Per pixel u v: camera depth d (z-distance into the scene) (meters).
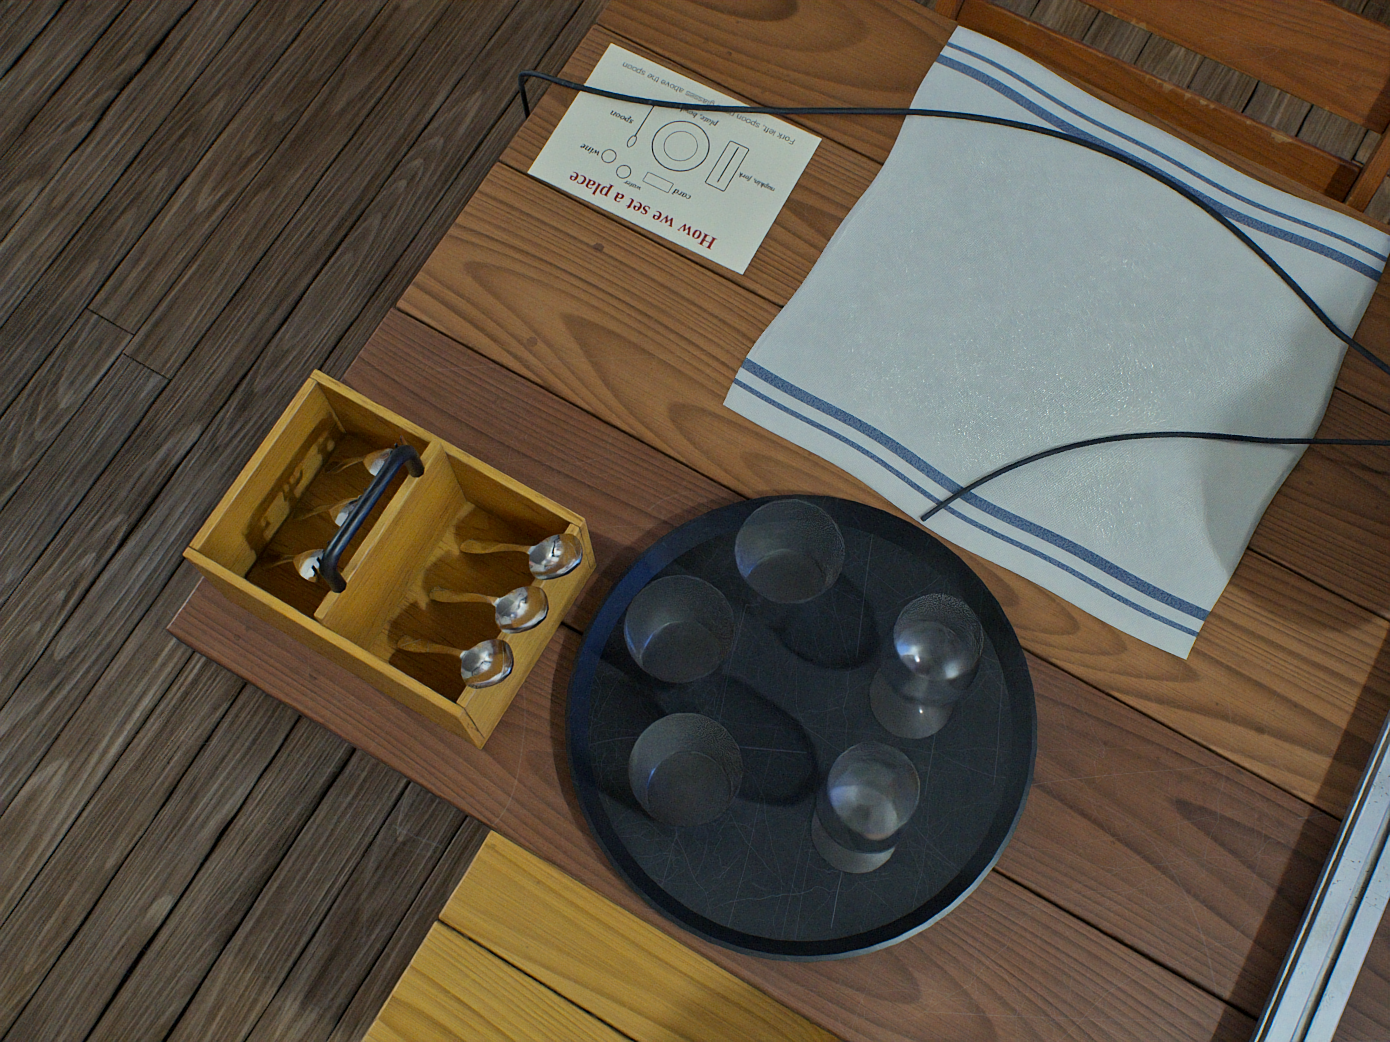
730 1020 1.469
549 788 1.229
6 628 2.069
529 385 1.338
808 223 1.384
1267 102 2.299
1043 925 1.191
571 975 1.484
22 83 2.335
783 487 1.306
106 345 2.197
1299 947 1.157
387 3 2.373
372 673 1.181
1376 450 1.310
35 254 2.244
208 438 2.151
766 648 1.257
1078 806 1.219
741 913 1.192
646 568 1.270
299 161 2.288
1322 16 1.435
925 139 1.408
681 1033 1.466
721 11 1.455
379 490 1.117
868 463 1.310
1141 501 1.297
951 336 1.347
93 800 1.995
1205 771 1.227
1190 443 1.313
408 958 1.929
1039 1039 1.165
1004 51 1.437
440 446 1.182
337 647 1.157
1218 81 2.312
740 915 1.191
